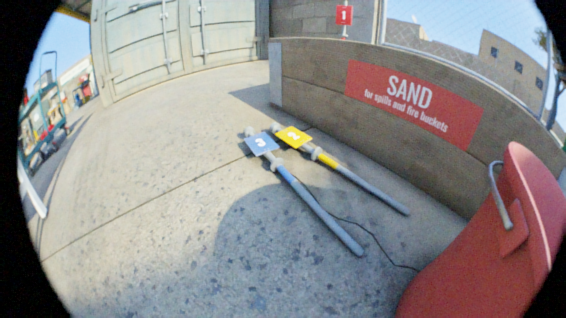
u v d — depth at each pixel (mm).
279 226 295
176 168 404
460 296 56
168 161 425
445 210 299
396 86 324
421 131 316
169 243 235
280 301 185
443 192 307
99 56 750
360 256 244
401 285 188
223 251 244
